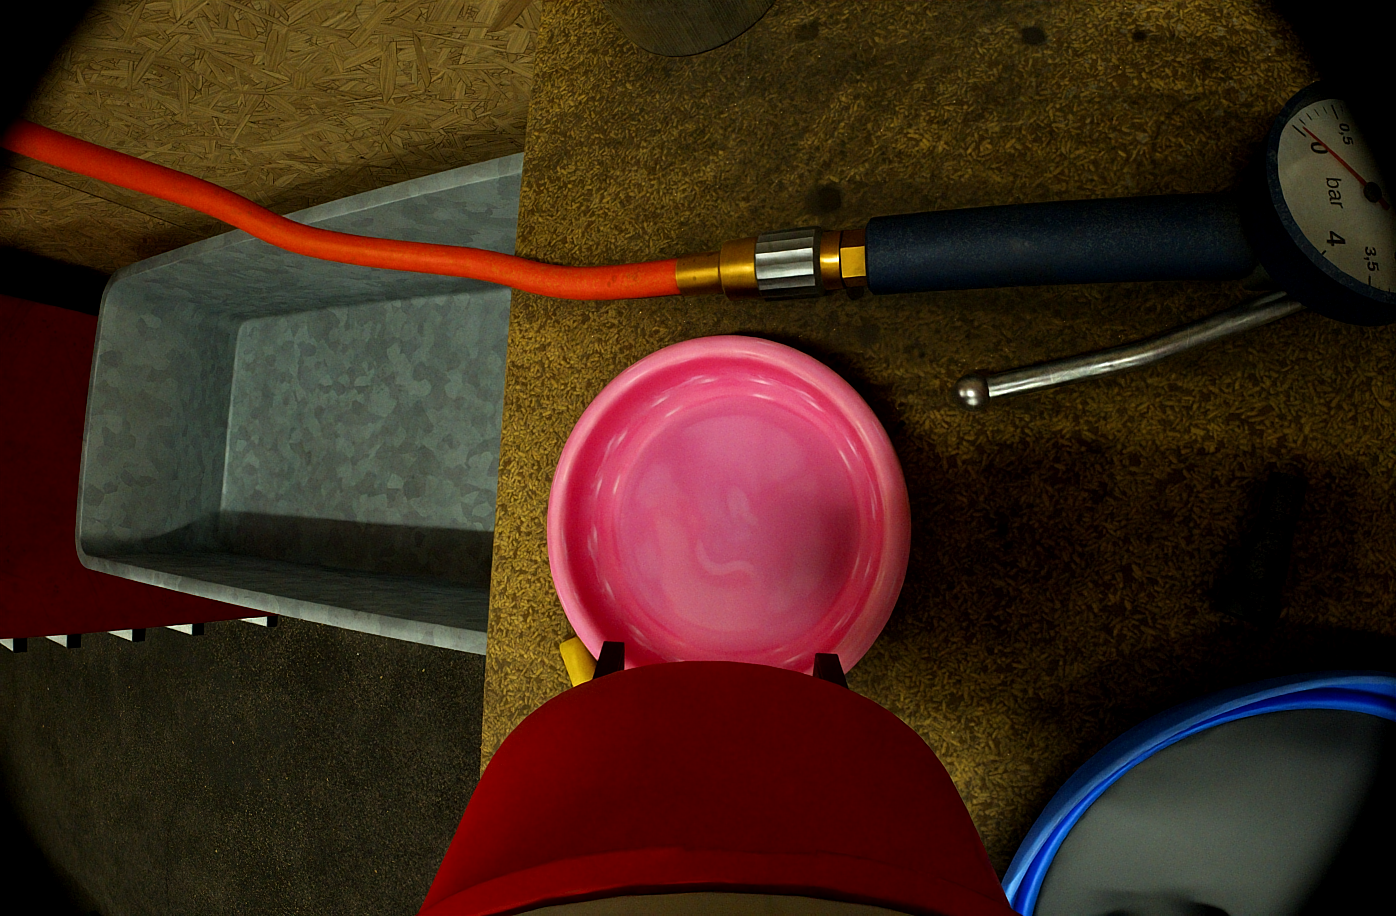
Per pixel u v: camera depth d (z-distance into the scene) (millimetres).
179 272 694
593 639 224
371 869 1450
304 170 592
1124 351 180
